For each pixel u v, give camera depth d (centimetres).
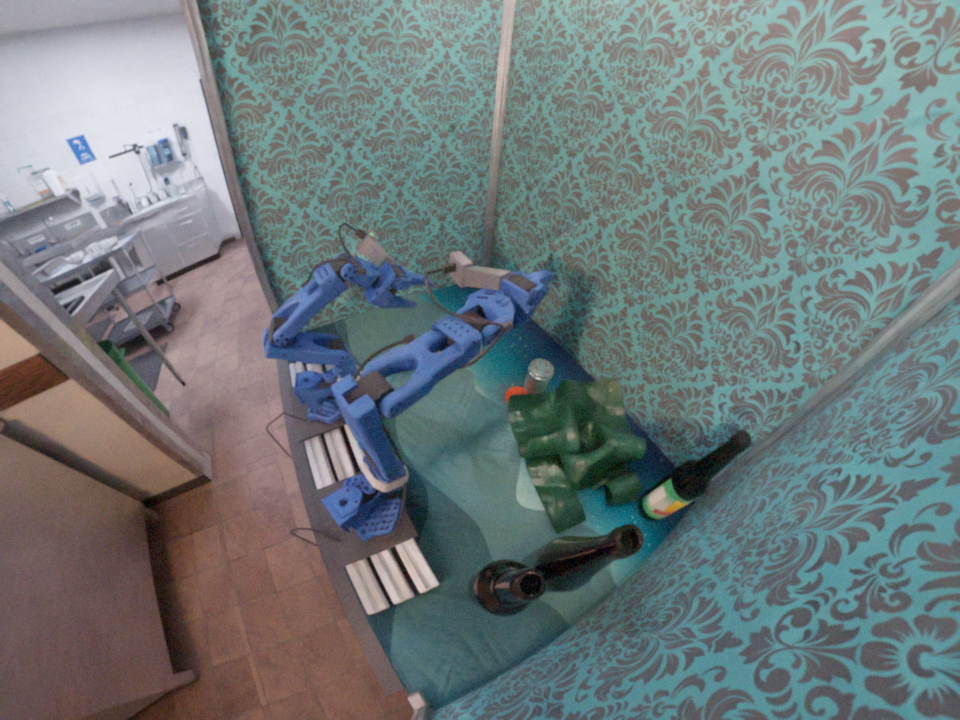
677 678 10.5
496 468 51.8
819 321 22.3
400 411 28.5
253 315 196.5
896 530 6.2
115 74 109.6
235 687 51.4
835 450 15.4
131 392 69.0
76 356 46.0
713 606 14.7
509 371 67.9
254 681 54.8
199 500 99.0
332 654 68.8
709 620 13.5
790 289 24.8
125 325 160.5
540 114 49.3
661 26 22.0
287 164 44.3
